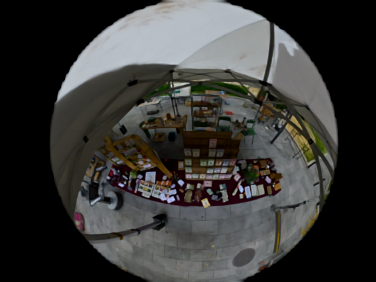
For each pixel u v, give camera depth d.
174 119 2.349
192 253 0.748
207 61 1.107
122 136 3.168
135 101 0.737
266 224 0.918
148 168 1.391
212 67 1.413
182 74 1.654
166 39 0.228
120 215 1.146
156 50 0.312
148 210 1.418
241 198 1.016
